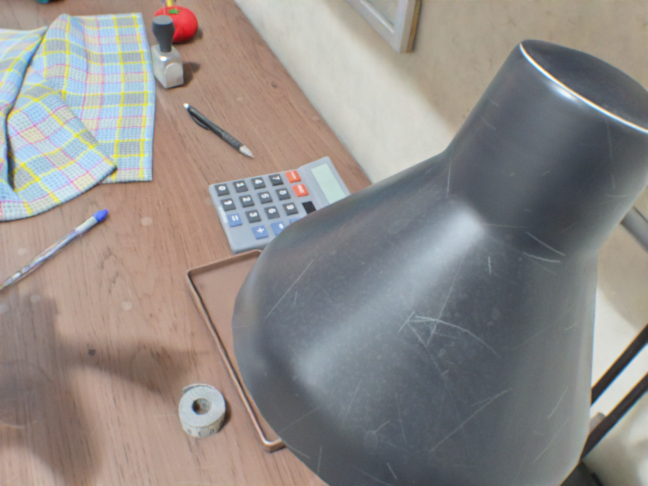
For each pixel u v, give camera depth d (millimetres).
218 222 732
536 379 188
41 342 604
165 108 875
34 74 865
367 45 733
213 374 595
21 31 974
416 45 642
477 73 566
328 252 206
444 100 622
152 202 746
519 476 192
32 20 1008
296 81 956
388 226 197
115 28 1006
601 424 413
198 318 637
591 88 166
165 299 650
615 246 472
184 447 544
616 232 468
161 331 623
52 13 1028
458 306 183
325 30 822
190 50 983
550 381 191
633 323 475
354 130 820
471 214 185
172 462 534
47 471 521
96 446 538
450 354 182
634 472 514
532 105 170
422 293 185
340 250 203
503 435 187
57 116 810
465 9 559
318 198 751
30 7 1035
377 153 778
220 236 717
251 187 758
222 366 601
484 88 563
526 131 172
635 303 469
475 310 182
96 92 884
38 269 664
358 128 808
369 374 185
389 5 656
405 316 185
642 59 412
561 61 174
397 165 740
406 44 642
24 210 715
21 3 1042
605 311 498
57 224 710
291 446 196
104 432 547
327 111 881
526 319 184
